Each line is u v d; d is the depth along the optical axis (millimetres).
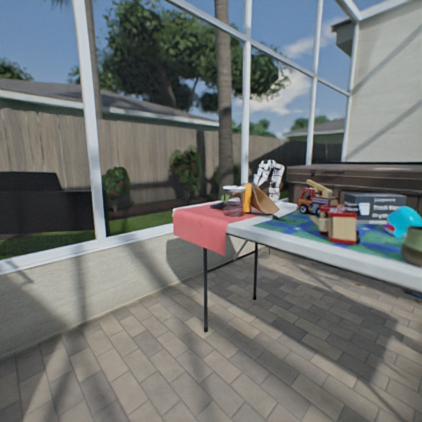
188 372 1174
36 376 1168
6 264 1263
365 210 1056
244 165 2506
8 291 1260
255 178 1332
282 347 1328
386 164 2735
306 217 1191
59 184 2115
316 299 1783
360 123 4290
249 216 1215
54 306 1415
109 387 1103
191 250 2103
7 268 1268
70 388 1103
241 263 2410
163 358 1257
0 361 1261
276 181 1470
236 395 1061
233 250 2506
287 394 1066
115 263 1639
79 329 1475
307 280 2064
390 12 3837
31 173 2019
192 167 5294
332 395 1065
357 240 801
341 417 979
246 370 1184
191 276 2142
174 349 1316
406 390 1098
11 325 1289
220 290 1912
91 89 1427
